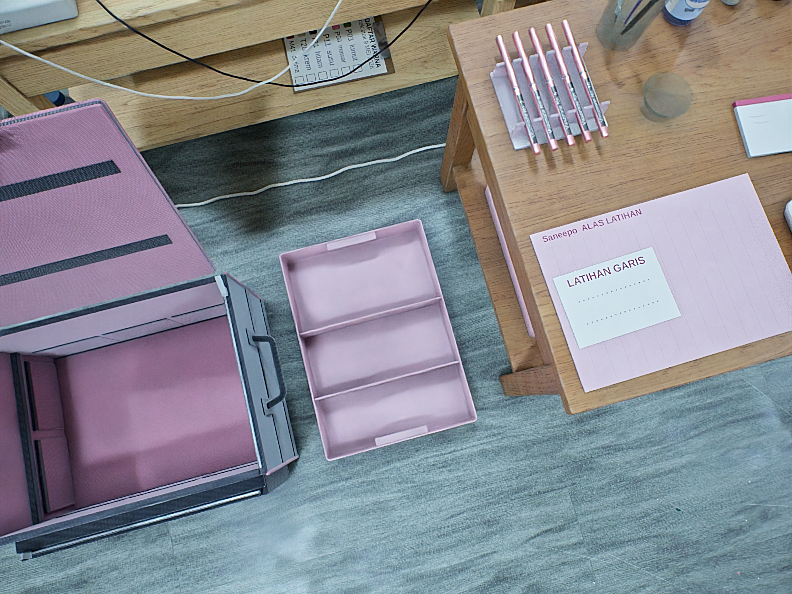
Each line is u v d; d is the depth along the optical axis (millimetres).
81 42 754
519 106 650
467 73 686
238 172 1141
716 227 646
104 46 771
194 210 1126
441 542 1007
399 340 1073
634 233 645
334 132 1157
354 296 1089
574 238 644
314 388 1037
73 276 772
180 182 1137
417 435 983
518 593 991
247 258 1107
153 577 996
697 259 639
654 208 651
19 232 683
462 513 1016
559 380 620
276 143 1153
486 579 995
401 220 1121
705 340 621
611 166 663
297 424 1046
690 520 1013
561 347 622
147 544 1007
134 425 1033
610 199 655
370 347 1070
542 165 663
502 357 1069
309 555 1003
